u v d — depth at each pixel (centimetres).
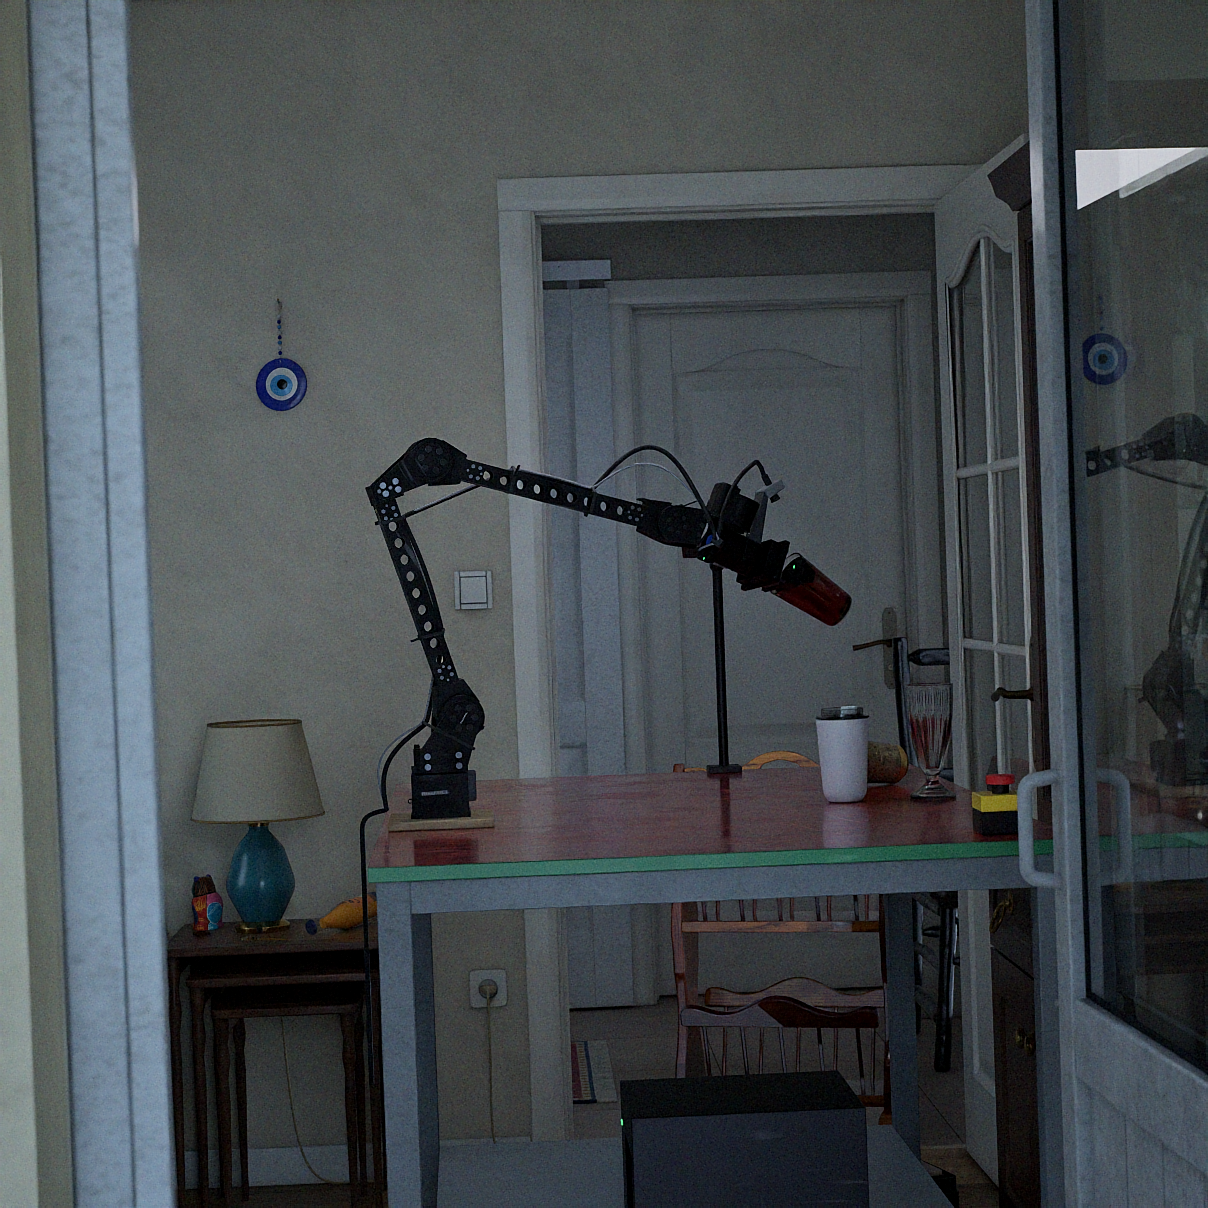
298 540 552.3
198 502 551.4
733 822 385.5
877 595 774.0
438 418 553.1
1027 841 243.6
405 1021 345.0
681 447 772.1
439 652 396.3
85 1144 154.9
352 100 551.4
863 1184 364.2
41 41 153.9
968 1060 552.1
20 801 143.6
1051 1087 349.8
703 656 772.5
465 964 554.9
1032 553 455.3
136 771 154.7
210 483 551.5
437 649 396.2
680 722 772.4
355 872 553.8
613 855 347.5
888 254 761.7
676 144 554.1
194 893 537.8
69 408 154.3
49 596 154.5
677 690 772.2
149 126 550.0
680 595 771.9
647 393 770.6
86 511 154.4
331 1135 554.4
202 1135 511.4
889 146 555.8
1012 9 556.3
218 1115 543.2
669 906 773.0
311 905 553.5
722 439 771.8
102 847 154.7
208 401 551.2
